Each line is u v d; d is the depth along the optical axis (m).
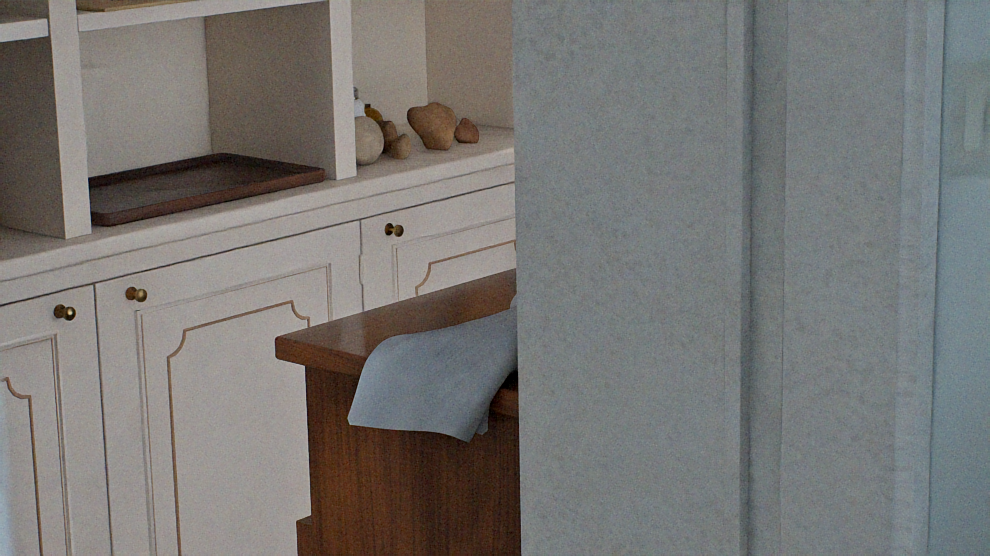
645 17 1.430
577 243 1.510
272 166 3.615
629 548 1.534
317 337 1.872
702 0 1.396
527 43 1.505
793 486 1.359
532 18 1.497
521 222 1.542
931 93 1.247
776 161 1.381
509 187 3.840
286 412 3.487
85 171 3.136
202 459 3.359
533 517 1.592
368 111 3.910
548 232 1.526
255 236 3.368
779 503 1.435
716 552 1.480
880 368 1.297
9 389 3.050
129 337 3.208
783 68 1.364
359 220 3.560
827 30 1.275
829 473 1.338
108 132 3.559
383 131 3.772
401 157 3.716
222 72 3.679
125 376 3.213
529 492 1.590
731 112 1.383
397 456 1.812
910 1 1.235
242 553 3.457
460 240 3.758
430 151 3.793
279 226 3.405
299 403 3.508
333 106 3.510
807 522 1.357
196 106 3.699
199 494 3.365
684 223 1.442
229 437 3.397
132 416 3.235
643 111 1.447
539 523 1.589
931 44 1.239
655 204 1.456
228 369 3.374
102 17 3.121
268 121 3.624
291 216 3.423
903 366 1.289
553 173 1.512
